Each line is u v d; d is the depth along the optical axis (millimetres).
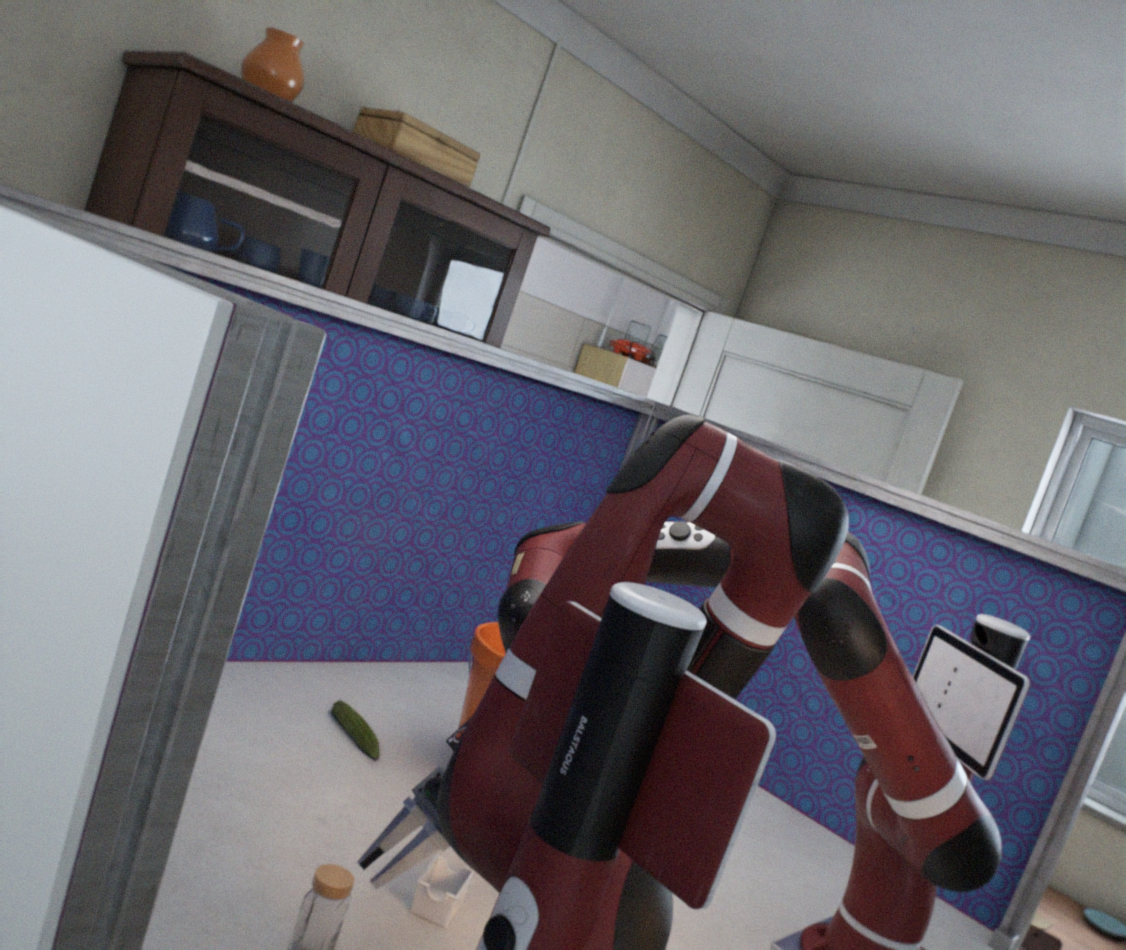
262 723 1722
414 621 2255
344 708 1824
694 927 1535
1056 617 1889
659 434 1028
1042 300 2937
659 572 1382
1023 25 1841
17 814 387
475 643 1711
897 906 1479
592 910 805
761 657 1078
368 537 2084
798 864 1899
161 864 389
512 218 2404
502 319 2509
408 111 2448
